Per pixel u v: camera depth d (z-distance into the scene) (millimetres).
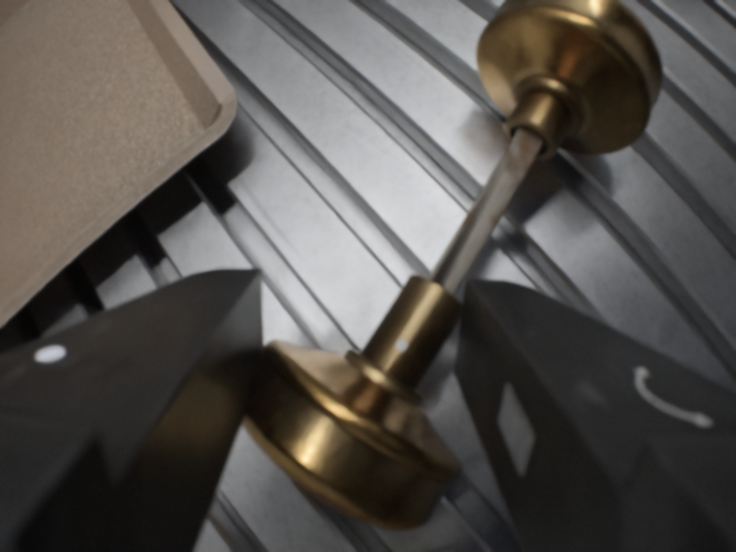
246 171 159
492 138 150
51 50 191
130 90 175
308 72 165
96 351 59
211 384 66
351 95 174
